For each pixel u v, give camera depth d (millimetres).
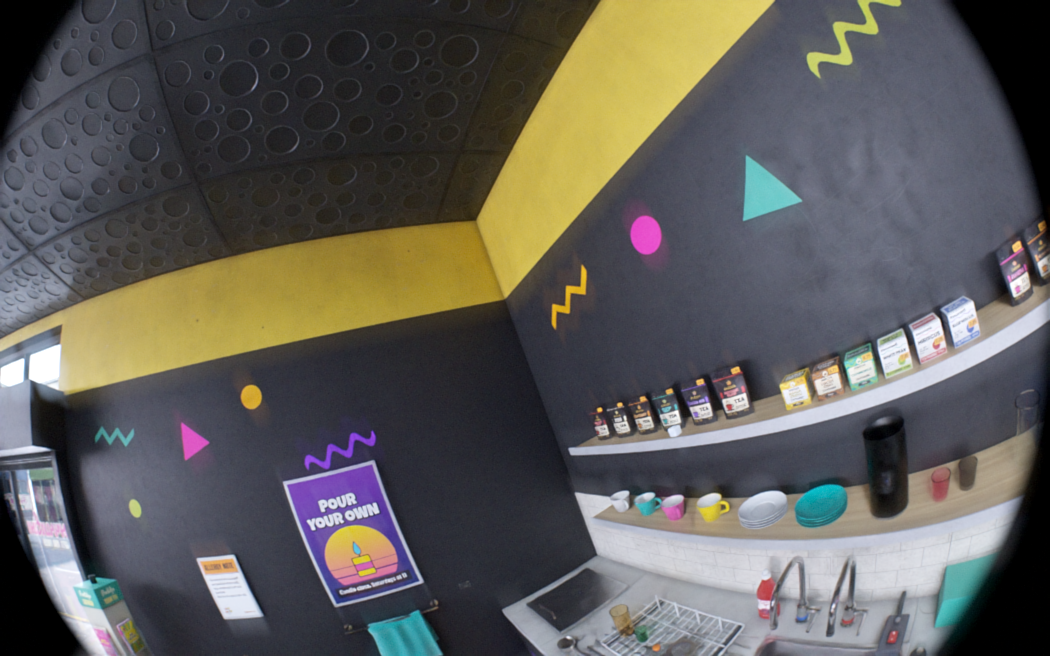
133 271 876
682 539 698
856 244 400
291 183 1107
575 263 1255
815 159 434
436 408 1462
